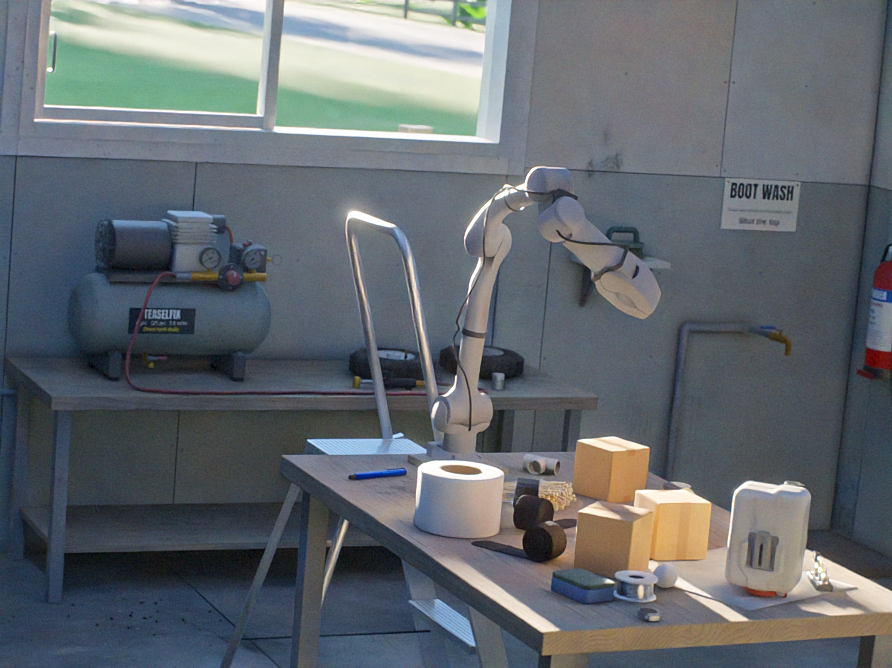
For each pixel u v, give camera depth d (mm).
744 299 7873
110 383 6598
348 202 7213
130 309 6612
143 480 7109
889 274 7626
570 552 4141
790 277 7933
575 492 4596
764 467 8038
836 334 8057
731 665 6498
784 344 7975
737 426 7959
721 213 7771
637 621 3741
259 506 7172
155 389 6522
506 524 4303
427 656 5519
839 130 7903
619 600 3856
